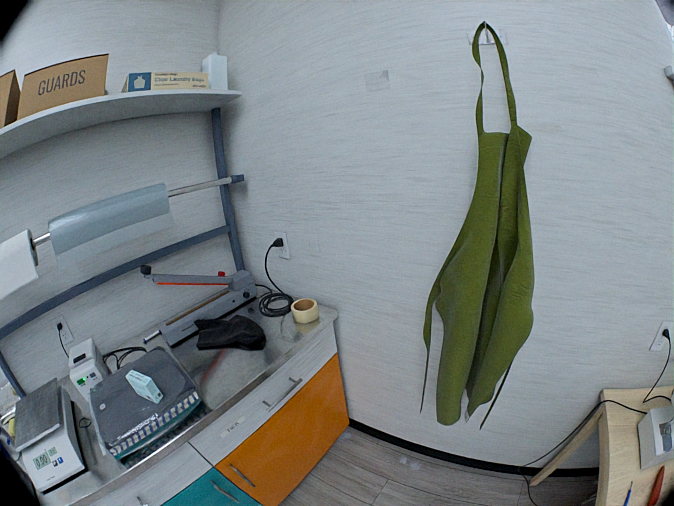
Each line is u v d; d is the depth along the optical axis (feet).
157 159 2.637
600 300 1.454
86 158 1.733
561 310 1.708
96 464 0.664
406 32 1.672
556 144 1.393
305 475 2.892
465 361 1.946
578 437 1.563
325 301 3.268
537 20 1.041
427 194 2.127
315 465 3.331
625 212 1.164
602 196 1.273
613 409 1.169
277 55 2.425
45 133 1.006
